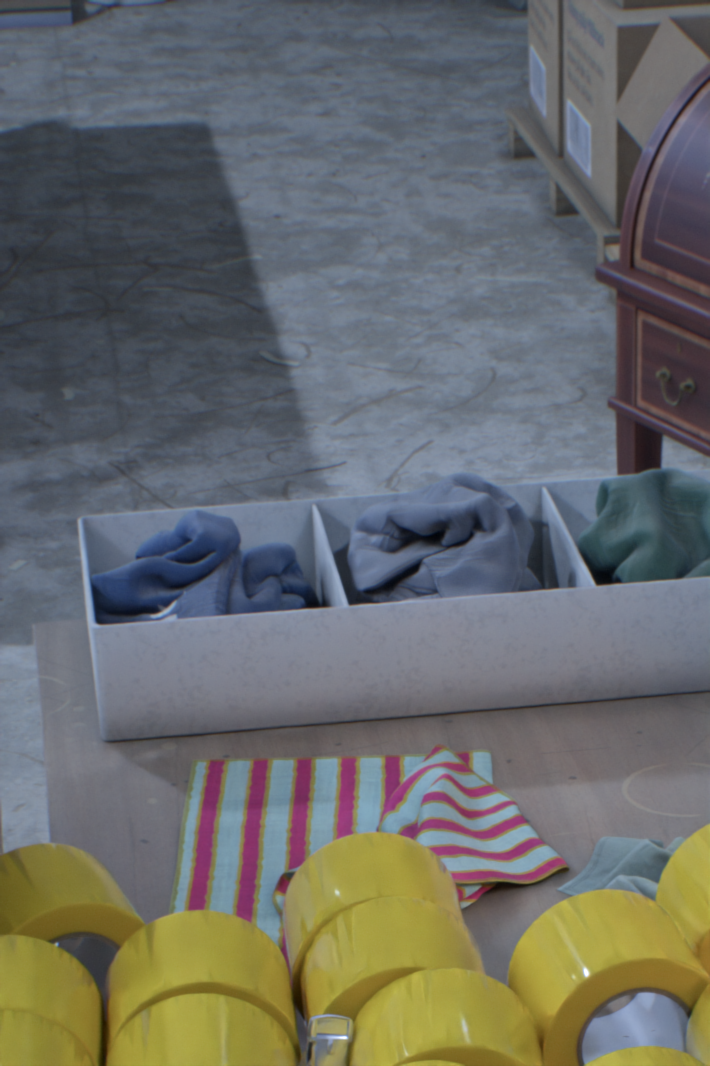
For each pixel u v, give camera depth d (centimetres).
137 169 727.7
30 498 532.9
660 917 205.0
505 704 263.3
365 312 624.2
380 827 240.9
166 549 266.3
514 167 721.8
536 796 248.5
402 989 196.0
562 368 589.6
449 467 542.2
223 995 195.2
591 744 257.1
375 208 693.2
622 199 633.9
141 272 652.6
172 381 587.9
